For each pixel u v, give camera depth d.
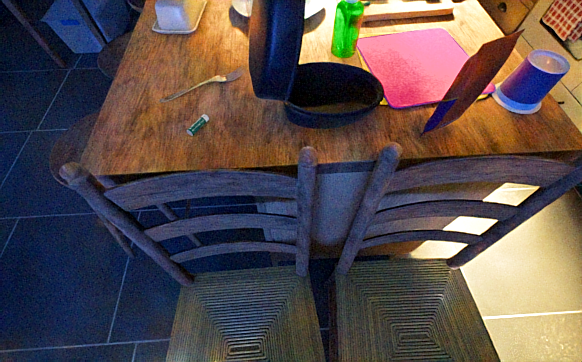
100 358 1.107
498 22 2.068
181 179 0.457
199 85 0.588
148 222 1.410
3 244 1.355
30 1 2.564
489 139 0.519
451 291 0.814
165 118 0.552
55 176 0.812
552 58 0.512
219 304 0.802
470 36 0.690
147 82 0.609
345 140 0.520
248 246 0.698
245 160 0.497
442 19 0.731
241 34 0.701
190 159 0.499
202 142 0.520
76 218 1.424
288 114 0.518
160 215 1.430
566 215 1.415
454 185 0.668
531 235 1.361
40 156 1.633
